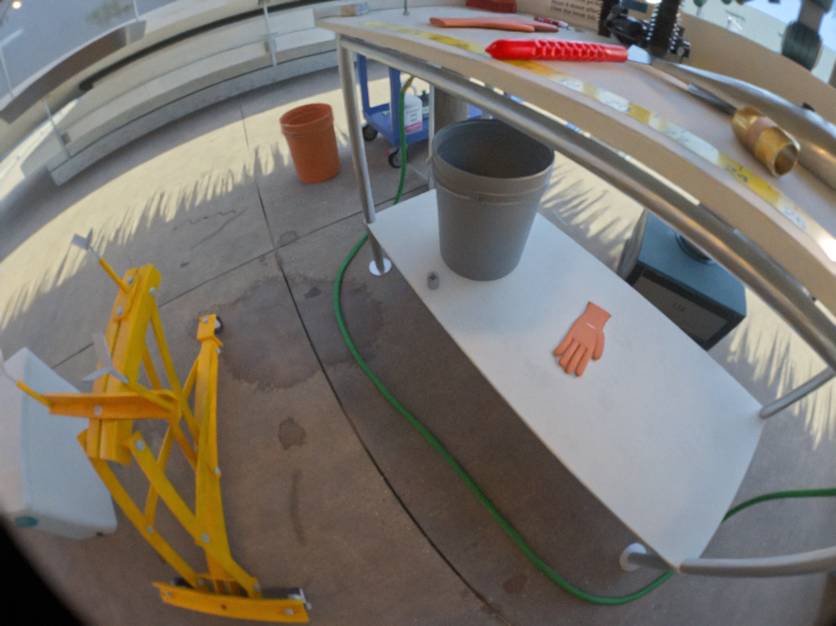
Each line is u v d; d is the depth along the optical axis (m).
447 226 0.788
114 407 0.298
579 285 0.883
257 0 1.972
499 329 0.773
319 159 1.526
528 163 0.849
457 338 0.750
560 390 0.655
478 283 0.877
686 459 0.498
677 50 0.409
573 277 0.905
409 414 0.806
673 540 0.361
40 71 0.706
